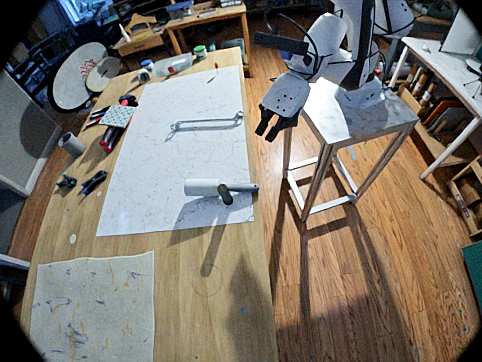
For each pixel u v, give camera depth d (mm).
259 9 3203
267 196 1536
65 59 1652
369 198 1422
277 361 374
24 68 2613
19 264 1107
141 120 849
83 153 800
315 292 1157
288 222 1411
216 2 1879
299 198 1346
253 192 597
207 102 848
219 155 684
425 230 1236
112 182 685
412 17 418
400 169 1510
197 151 706
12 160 1696
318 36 412
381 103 745
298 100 448
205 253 520
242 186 580
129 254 539
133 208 617
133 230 576
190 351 400
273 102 479
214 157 682
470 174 1224
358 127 691
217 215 571
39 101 3036
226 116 784
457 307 937
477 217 1135
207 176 645
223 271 491
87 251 555
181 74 1017
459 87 901
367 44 399
